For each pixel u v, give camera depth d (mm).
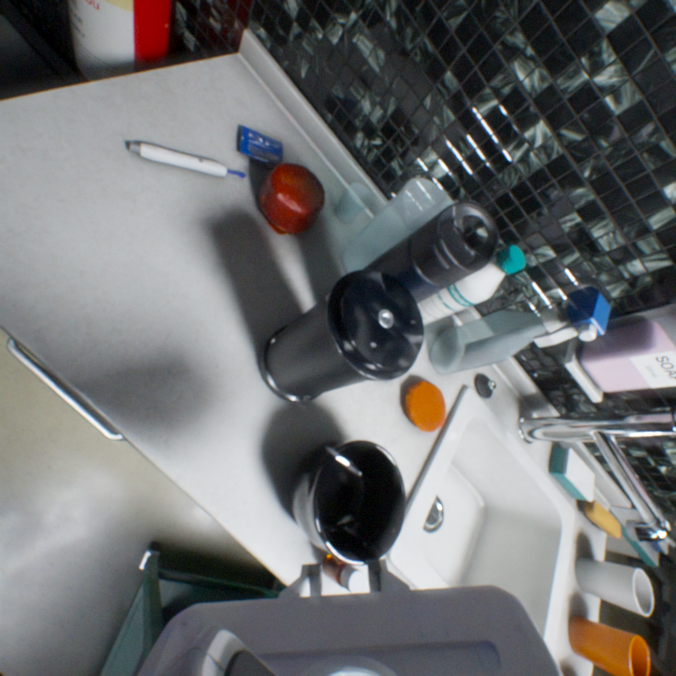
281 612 183
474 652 155
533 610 552
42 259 336
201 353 389
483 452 647
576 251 469
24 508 880
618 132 370
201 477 353
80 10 489
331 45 480
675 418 465
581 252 465
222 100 511
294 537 384
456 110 443
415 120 479
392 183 565
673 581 2426
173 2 583
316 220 539
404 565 432
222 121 500
